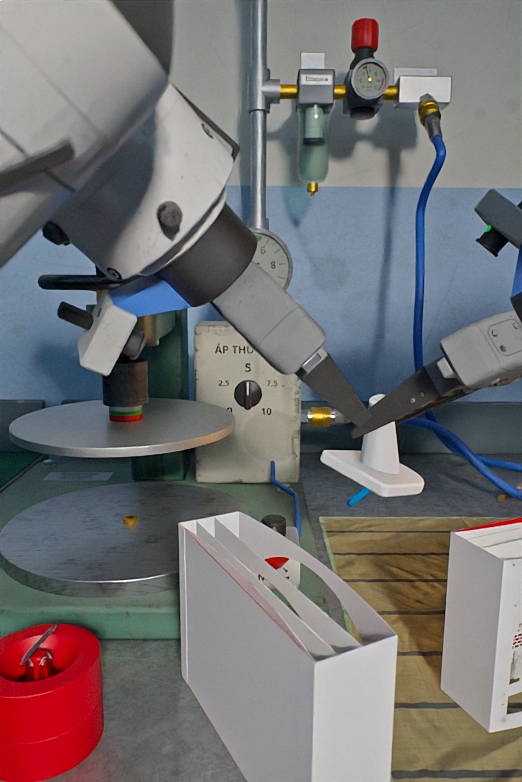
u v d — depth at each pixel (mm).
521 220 345
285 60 928
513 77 937
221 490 755
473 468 951
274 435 767
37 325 998
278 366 286
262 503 712
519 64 934
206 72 930
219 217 298
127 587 498
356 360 1016
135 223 266
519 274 352
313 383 323
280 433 766
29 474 812
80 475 807
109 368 314
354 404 355
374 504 793
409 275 991
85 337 323
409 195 968
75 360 1009
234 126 945
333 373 327
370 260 986
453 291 997
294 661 287
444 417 1016
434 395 347
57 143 172
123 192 258
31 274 983
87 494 695
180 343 754
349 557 638
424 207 798
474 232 980
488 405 1014
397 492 395
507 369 317
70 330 1000
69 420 586
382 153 955
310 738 278
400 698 422
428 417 815
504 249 985
